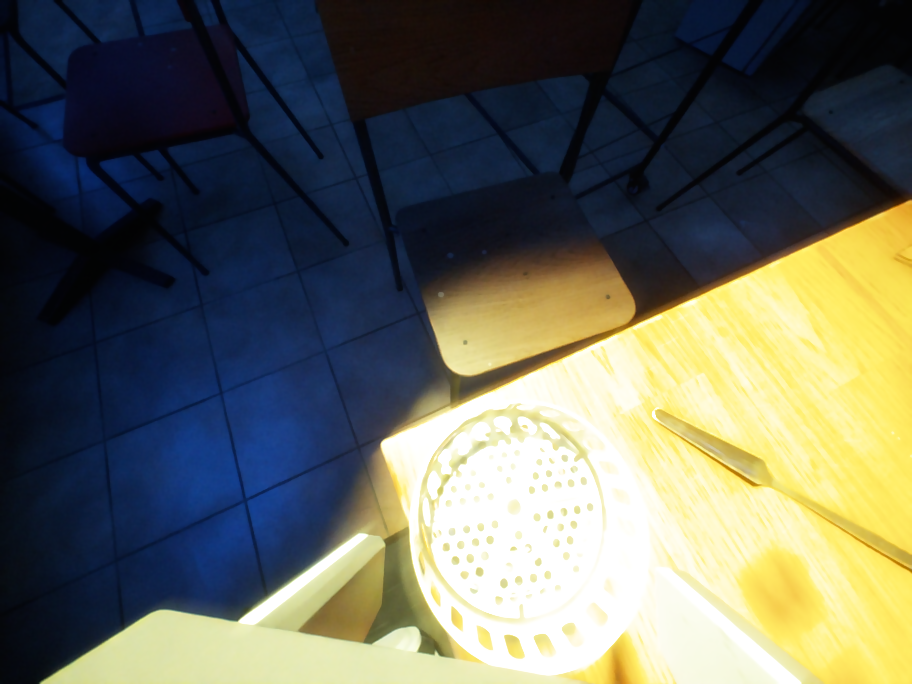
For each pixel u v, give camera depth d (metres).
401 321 1.064
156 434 0.916
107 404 0.939
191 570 0.810
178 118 0.720
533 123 1.409
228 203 1.201
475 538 0.158
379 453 0.921
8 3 0.841
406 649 0.523
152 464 0.890
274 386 0.975
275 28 1.569
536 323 0.580
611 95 1.164
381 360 1.016
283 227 1.175
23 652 0.745
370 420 0.952
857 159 0.779
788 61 1.633
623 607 0.110
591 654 0.102
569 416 0.130
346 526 0.856
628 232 1.225
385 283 1.110
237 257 1.124
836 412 0.241
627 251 1.194
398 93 0.471
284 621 0.053
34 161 1.235
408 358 1.021
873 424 0.239
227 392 0.964
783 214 1.284
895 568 0.207
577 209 0.673
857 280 0.283
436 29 0.430
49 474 0.872
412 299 1.095
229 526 0.846
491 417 0.157
